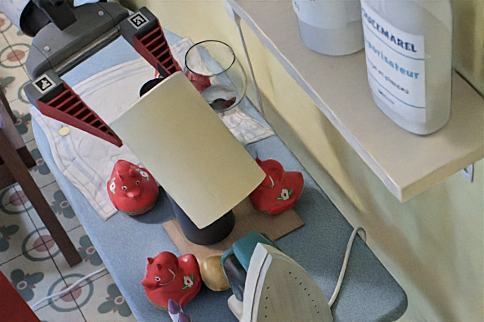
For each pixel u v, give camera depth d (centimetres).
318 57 83.3
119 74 145.9
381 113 78.8
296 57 83.4
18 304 142.0
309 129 136.0
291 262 95.1
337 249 124.1
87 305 223.3
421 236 115.3
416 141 76.8
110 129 93.1
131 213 126.5
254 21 86.6
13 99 267.3
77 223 238.8
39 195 215.7
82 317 221.3
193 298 119.9
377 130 77.6
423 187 75.5
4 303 139.0
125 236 126.4
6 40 283.0
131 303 119.9
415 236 117.5
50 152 136.2
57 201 243.5
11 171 208.7
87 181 132.4
